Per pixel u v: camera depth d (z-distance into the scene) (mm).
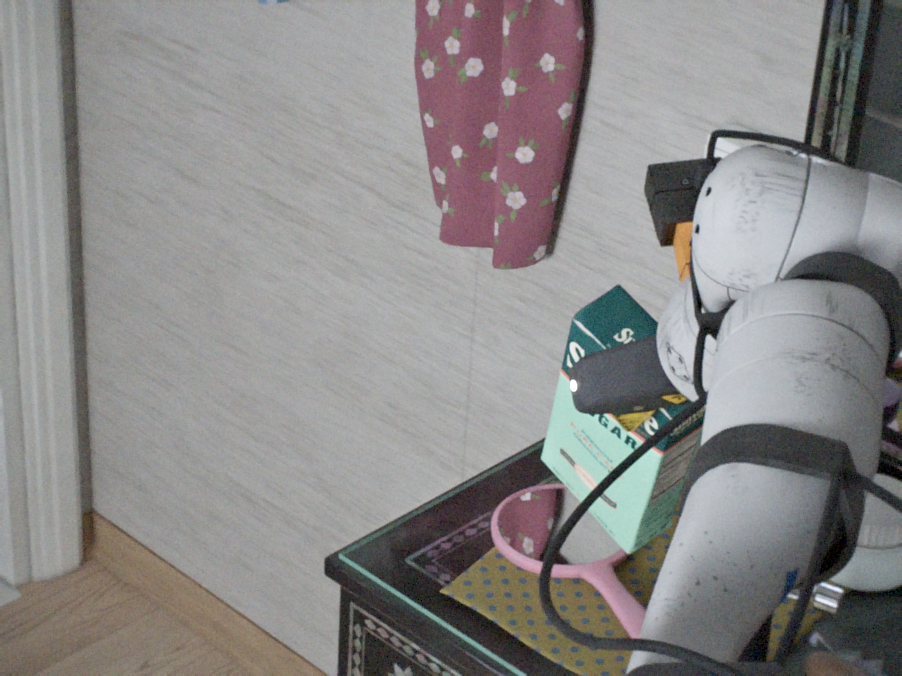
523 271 2016
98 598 2702
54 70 2394
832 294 847
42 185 2450
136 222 2460
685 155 1820
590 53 1859
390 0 2020
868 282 856
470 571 1618
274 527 2472
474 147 1923
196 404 2501
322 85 2135
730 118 1770
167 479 2605
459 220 1961
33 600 2691
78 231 2549
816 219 891
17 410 2587
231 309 2383
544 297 2008
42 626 2647
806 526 777
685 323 1029
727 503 766
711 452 791
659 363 1111
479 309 2081
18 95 2379
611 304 1240
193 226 2380
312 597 2465
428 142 1988
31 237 2476
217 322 2411
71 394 2619
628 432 1252
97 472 2721
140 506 2673
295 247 2259
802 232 891
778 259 894
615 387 1116
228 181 2304
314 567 2441
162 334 2501
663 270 1885
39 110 2402
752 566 760
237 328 2387
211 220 2352
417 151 2066
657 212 1120
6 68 2357
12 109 2385
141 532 2693
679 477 1294
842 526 796
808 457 775
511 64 1835
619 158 1877
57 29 2377
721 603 746
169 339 2494
